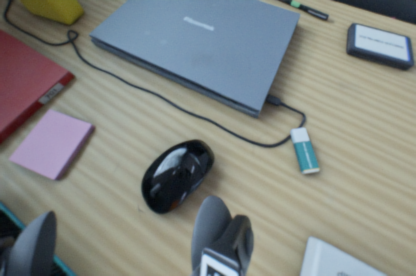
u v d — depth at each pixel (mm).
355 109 313
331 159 274
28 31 389
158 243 223
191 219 236
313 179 260
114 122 296
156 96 319
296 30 401
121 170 262
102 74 339
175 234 228
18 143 277
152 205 228
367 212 242
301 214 240
